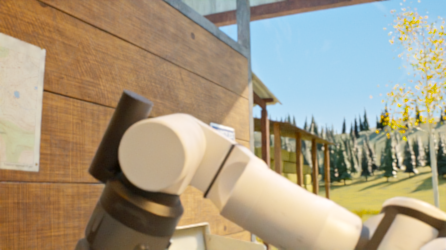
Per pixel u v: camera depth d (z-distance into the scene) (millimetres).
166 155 398
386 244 393
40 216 1035
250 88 2400
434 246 357
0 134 942
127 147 403
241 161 467
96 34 1268
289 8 3507
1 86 952
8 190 955
